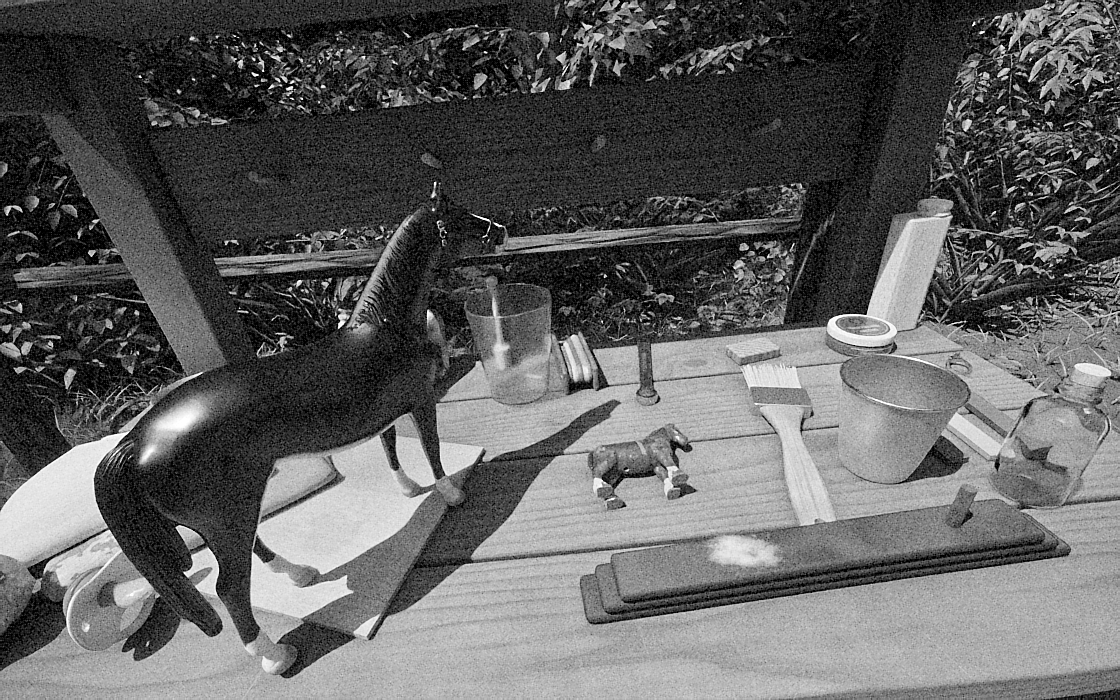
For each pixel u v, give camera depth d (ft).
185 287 1.795
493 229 1.103
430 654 0.893
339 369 0.848
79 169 1.583
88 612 0.907
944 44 1.510
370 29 21.475
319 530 1.167
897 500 1.107
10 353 6.126
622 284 7.928
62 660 0.950
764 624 0.885
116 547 1.091
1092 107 7.955
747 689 0.793
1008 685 0.788
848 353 1.673
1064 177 10.081
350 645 0.922
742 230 2.405
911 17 1.481
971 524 0.940
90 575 0.936
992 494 1.098
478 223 1.068
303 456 0.836
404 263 0.953
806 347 1.761
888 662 0.810
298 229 1.818
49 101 1.401
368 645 0.919
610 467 1.201
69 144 1.546
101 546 1.091
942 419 1.010
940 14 1.447
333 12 1.433
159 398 1.741
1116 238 7.247
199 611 0.782
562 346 1.754
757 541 0.951
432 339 1.715
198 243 1.833
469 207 1.806
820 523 0.978
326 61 8.593
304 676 0.878
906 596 0.907
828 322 1.918
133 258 1.734
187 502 0.684
